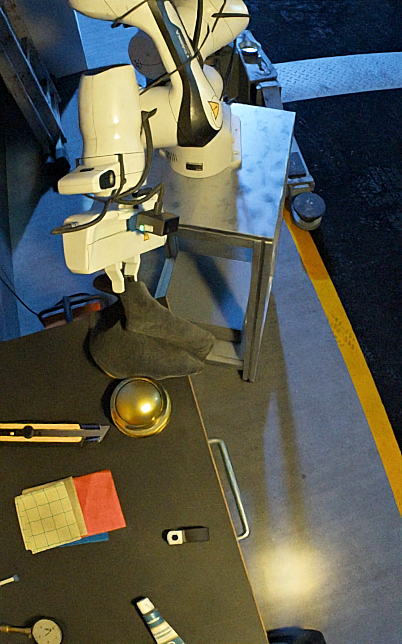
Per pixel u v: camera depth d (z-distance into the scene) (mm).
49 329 909
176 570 727
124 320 808
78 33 2358
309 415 1736
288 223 2073
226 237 1056
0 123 2335
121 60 2616
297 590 1487
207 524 756
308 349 1838
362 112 2355
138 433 801
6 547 746
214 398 1780
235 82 2297
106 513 762
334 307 1904
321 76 2455
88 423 833
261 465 1673
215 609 698
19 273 2037
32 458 810
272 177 1086
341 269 1972
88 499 770
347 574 1497
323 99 2401
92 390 857
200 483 784
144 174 678
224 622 688
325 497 1613
